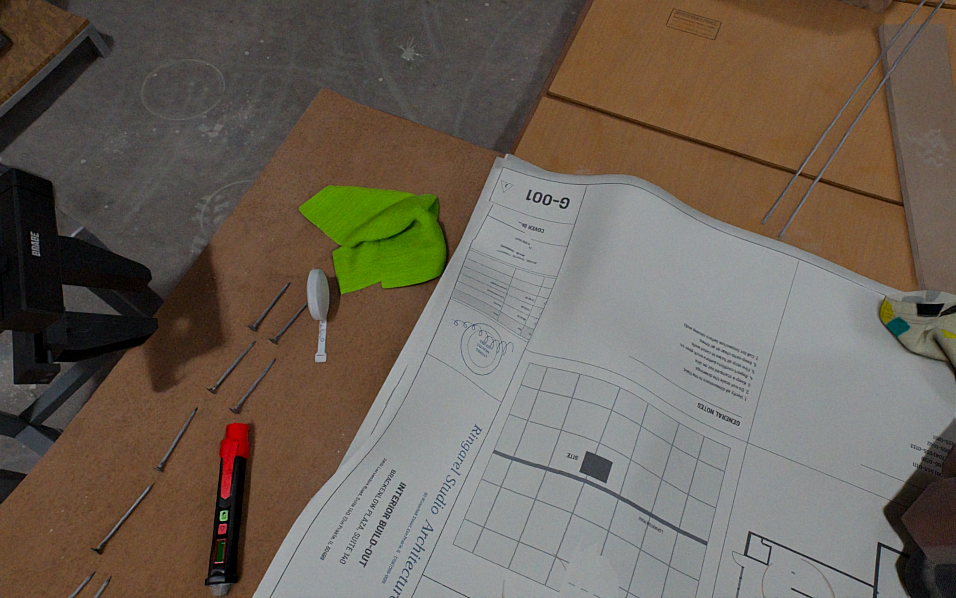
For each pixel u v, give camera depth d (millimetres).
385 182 761
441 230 714
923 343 661
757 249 707
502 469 604
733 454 623
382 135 792
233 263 709
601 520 556
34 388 1473
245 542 585
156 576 573
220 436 626
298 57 1926
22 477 877
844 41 1571
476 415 621
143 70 1888
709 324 672
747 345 668
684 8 1616
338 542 543
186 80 1877
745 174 1399
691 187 1382
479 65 1929
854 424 639
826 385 656
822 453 626
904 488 614
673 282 671
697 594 568
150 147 1771
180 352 663
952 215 1340
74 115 1810
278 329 676
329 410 639
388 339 673
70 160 1745
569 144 1429
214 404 640
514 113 1852
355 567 543
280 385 649
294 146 781
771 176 1398
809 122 1464
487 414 625
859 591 576
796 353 667
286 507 599
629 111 1472
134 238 1646
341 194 747
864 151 1430
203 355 662
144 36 1945
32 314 450
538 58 1945
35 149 1757
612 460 577
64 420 1442
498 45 1965
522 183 750
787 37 1577
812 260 704
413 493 586
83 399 1463
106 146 1768
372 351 667
